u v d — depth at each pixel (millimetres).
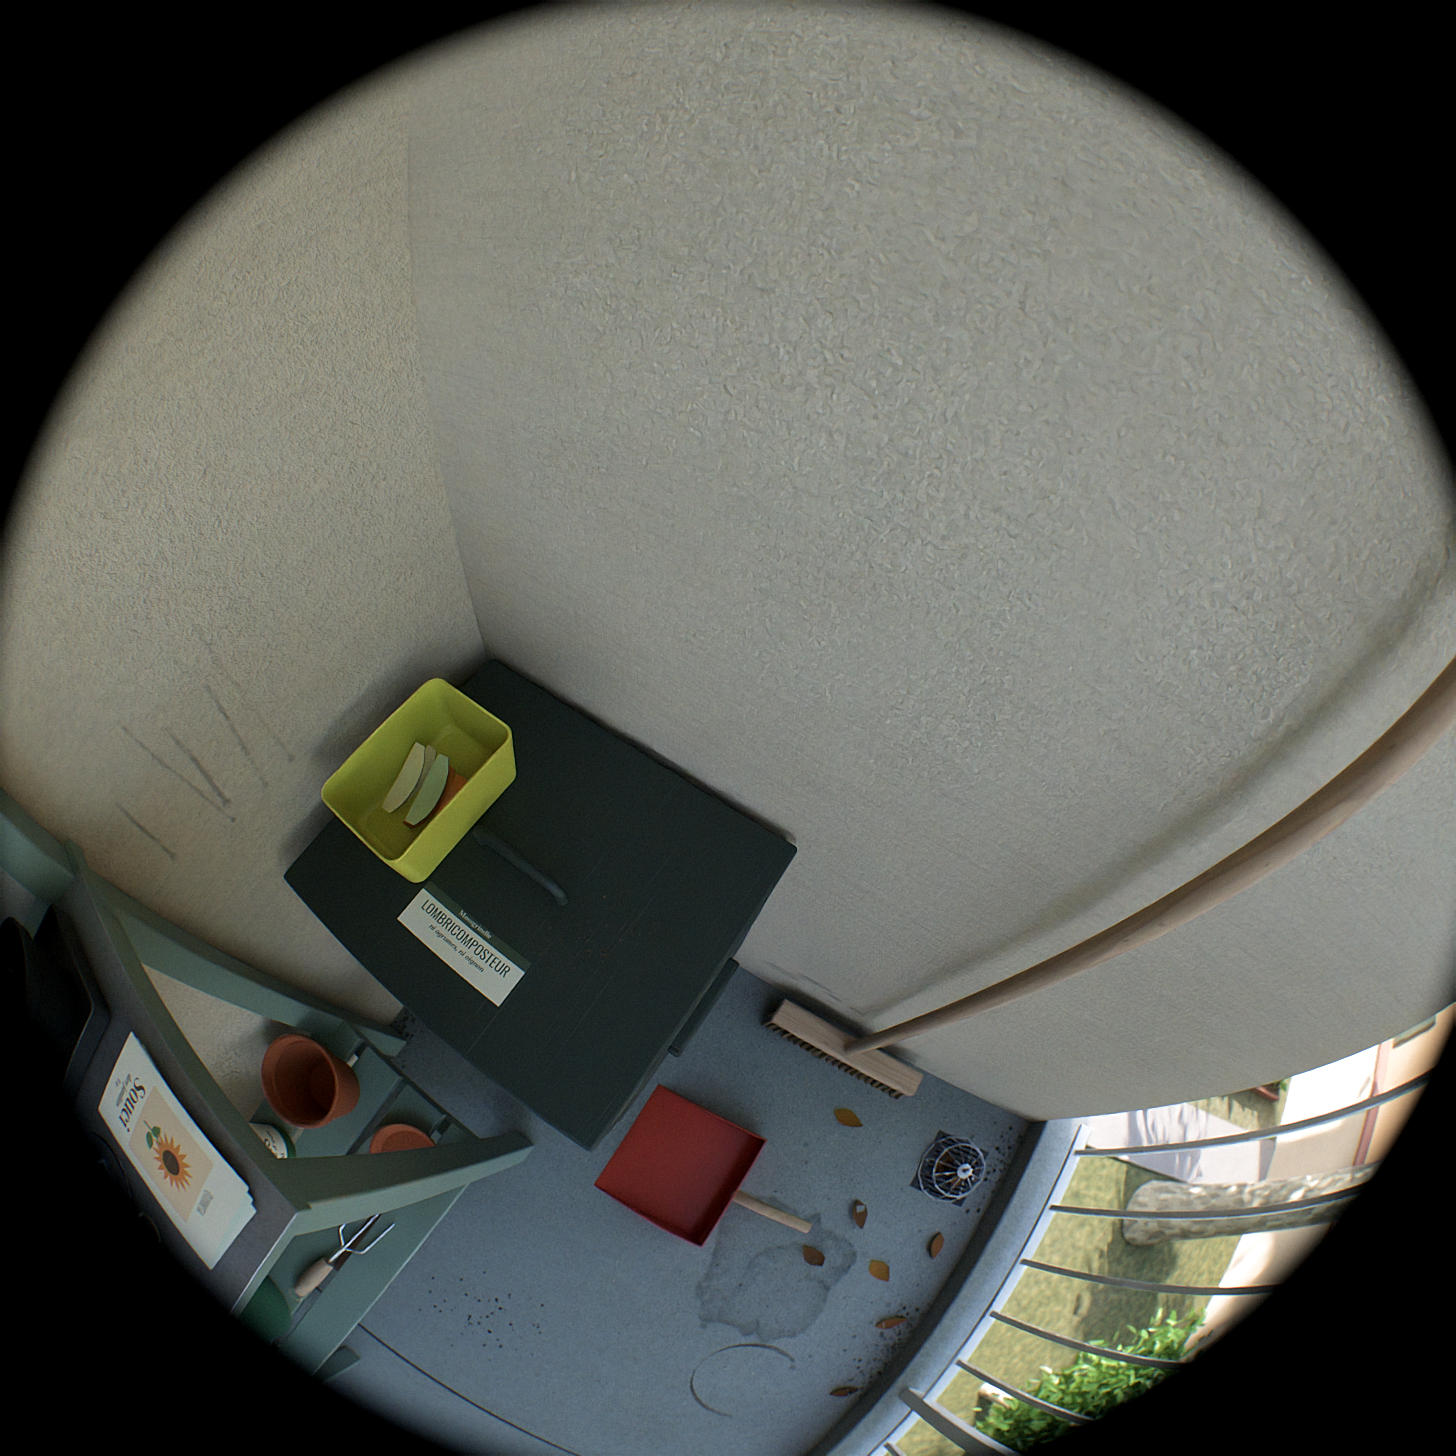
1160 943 417
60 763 236
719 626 452
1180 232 126
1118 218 138
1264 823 287
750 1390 612
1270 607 212
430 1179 405
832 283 229
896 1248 800
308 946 626
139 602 272
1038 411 225
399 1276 644
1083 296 175
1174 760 306
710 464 348
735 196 211
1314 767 241
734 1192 799
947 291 206
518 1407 519
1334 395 126
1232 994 401
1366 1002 292
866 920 667
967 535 293
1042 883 454
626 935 532
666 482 377
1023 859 447
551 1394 556
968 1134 929
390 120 195
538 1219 771
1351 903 265
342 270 274
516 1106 878
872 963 748
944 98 131
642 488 391
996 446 250
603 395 347
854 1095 961
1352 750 216
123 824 316
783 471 326
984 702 365
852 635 388
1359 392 114
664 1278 740
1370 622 174
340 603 469
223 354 235
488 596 611
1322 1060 370
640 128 193
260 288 226
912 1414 499
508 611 610
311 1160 266
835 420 286
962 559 305
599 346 318
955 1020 589
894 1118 942
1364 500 144
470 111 198
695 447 344
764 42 132
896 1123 937
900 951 680
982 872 488
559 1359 611
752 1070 971
